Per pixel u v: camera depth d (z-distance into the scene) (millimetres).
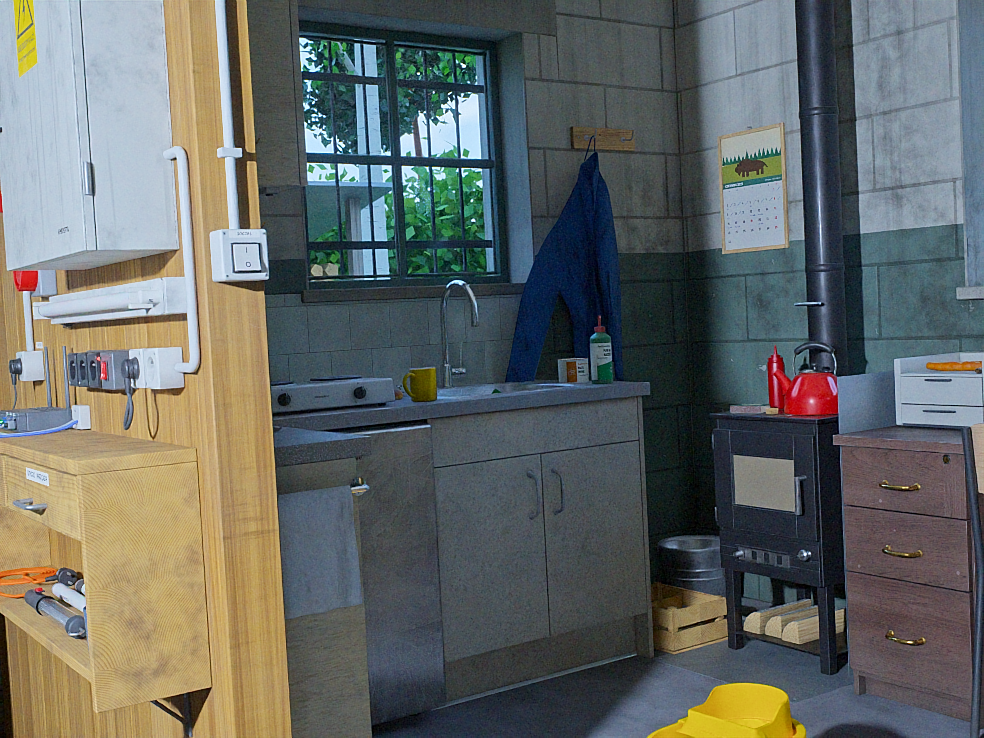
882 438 3219
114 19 1845
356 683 2456
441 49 4267
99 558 1818
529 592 3573
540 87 4309
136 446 1984
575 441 3669
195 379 1890
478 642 3469
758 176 4367
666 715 3307
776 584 4442
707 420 4680
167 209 1895
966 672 3072
